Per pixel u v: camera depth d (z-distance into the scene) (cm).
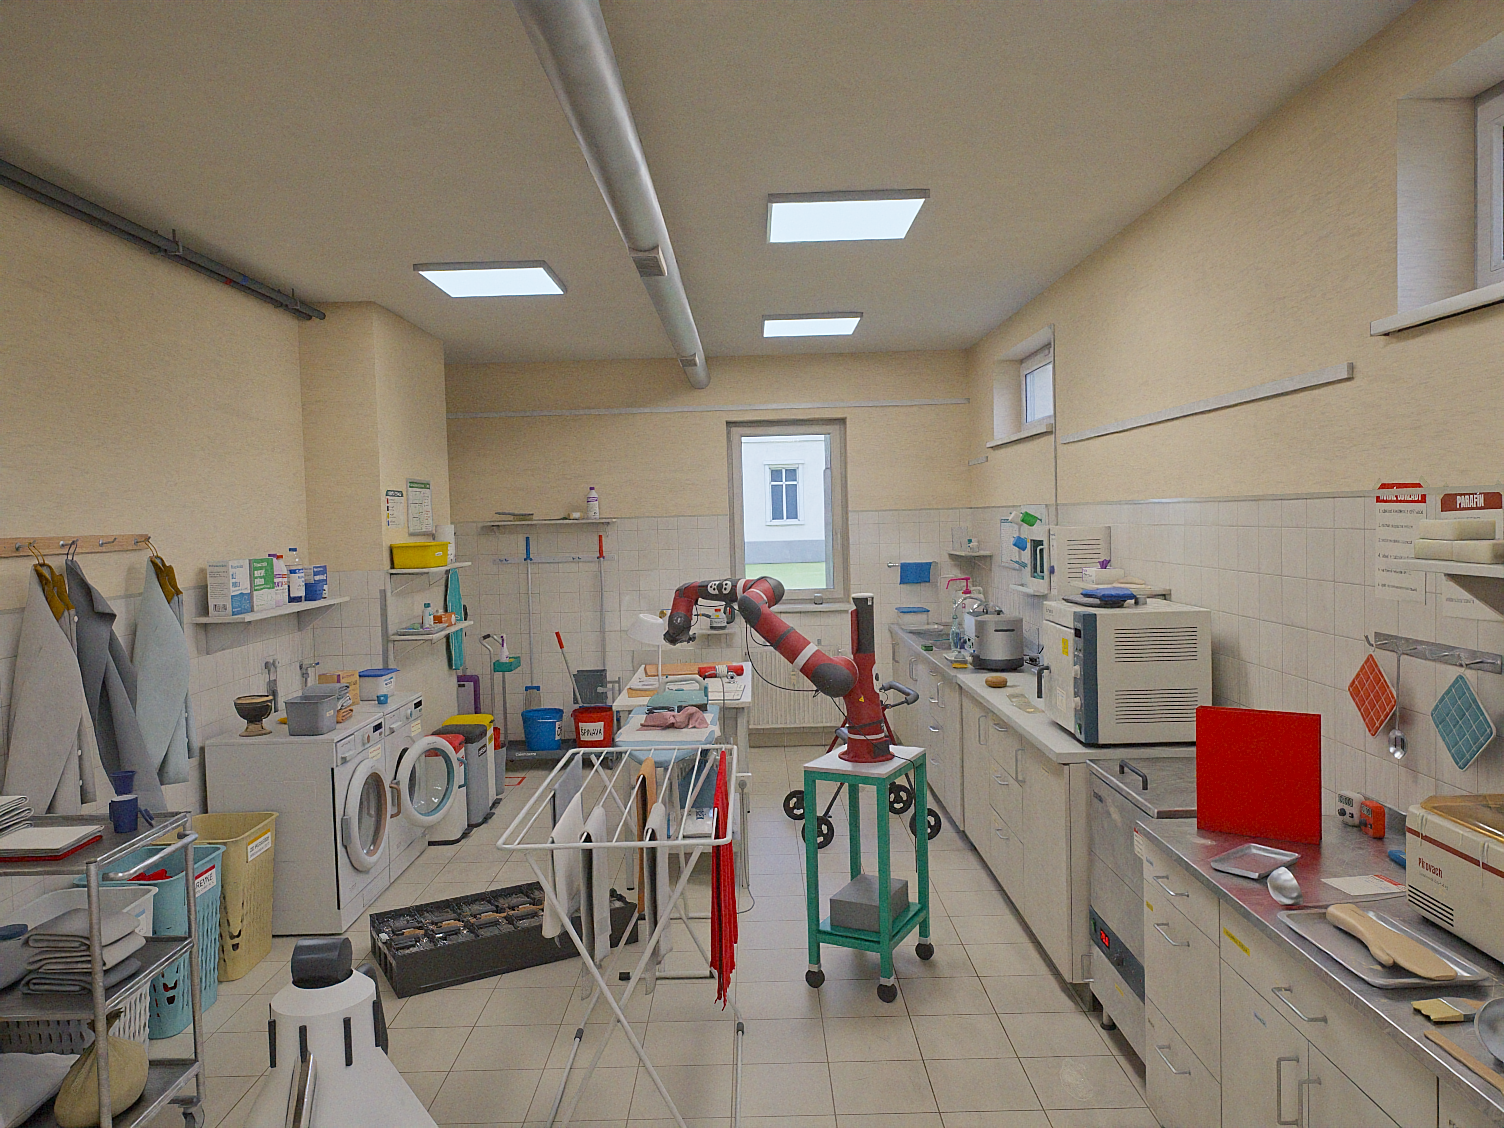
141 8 244.3
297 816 454.4
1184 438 404.7
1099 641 366.8
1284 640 332.5
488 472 803.0
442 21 254.8
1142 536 451.1
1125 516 471.0
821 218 422.3
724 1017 373.1
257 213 404.9
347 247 457.7
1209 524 384.7
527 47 270.0
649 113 316.2
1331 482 303.0
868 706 396.7
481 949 409.7
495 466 802.8
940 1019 367.2
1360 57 283.1
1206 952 252.2
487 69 282.4
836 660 386.0
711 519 803.3
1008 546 685.5
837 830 589.7
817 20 259.7
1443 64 249.8
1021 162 370.7
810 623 806.1
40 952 277.7
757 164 364.9
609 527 804.1
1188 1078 265.1
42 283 363.1
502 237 448.8
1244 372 354.3
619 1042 357.4
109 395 399.4
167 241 414.3
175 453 444.1
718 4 250.2
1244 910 227.4
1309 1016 205.2
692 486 802.4
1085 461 525.1
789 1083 328.6
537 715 748.5
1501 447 234.1
